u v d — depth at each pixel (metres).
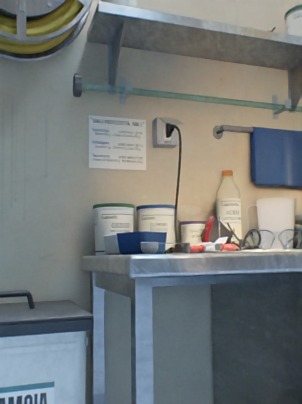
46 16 1.313
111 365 1.443
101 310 1.374
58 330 0.986
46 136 1.432
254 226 1.666
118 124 1.513
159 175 1.553
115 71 1.463
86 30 1.506
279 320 1.170
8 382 0.953
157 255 0.899
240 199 1.655
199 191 1.601
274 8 1.778
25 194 1.396
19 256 1.375
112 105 1.516
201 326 1.561
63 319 0.992
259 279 1.265
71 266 1.426
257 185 1.685
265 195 1.693
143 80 1.562
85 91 1.488
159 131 1.513
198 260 0.925
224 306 1.464
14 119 1.403
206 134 1.629
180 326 1.535
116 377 1.446
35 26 1.302
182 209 1.573
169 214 1.394
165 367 1.505
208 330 1.569
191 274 0.919
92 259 1.248
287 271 1.000
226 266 0.946
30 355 0.972
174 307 1.533
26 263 1.380
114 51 1.481
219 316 1.498
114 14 1.332
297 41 1.550
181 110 1.603
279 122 1.742
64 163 1.445
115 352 1.451
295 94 1.739
